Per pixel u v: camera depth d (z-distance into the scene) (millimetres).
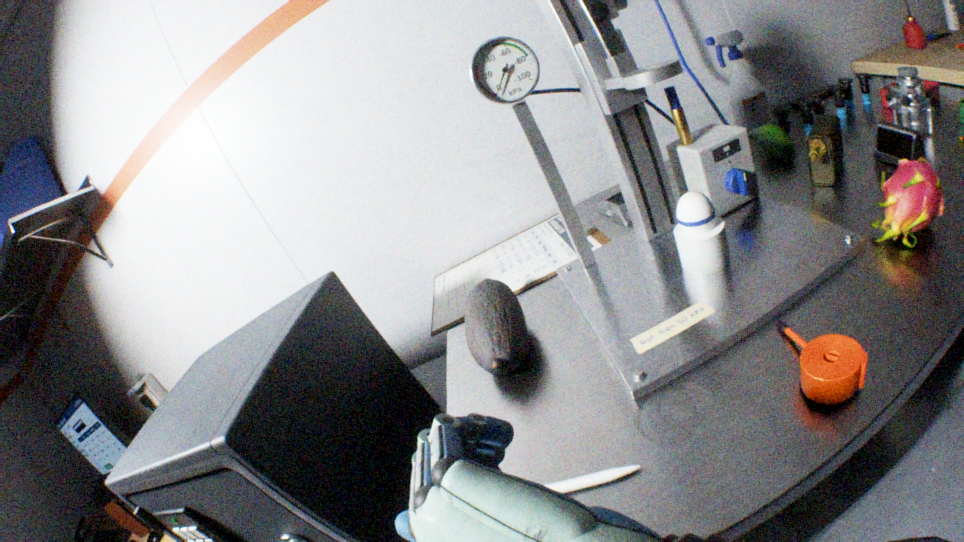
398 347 851
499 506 98
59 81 434
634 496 217
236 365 354
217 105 576
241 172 643
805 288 260
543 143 414
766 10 558
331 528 270
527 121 402
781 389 214
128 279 704
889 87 313
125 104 524
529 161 696
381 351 534
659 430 252
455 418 150
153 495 260
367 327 528
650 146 408
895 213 211
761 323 270
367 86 607
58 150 513
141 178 606
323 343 404
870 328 192
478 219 738
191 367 506
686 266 371
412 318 821
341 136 642
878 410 145
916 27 394
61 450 860
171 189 631
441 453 120
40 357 777
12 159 368
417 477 126
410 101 628
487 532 97
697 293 338
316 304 427
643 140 405
